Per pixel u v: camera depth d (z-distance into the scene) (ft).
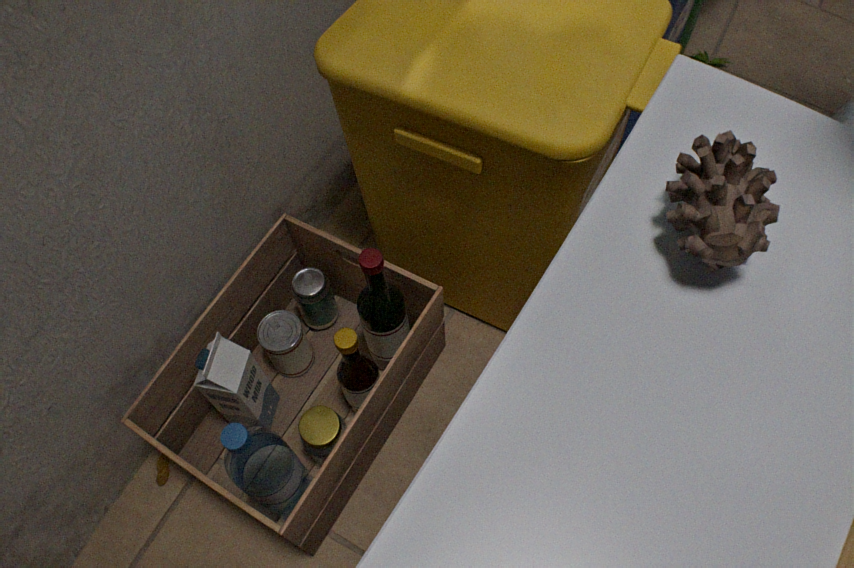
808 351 1.057
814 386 1.024
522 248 2.905
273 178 3.492
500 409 1.035
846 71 4.838
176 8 2.341
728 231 1.001
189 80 2.594
